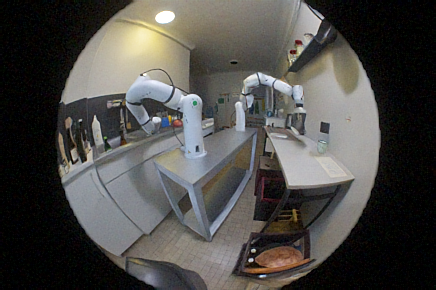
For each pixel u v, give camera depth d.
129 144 0.458
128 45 0.455
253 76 0.693
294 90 0.519
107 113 0.552
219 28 0.964
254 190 1.145
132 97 0.303
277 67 1.833
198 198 0.351
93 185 0.197
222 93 3.653
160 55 0.987
